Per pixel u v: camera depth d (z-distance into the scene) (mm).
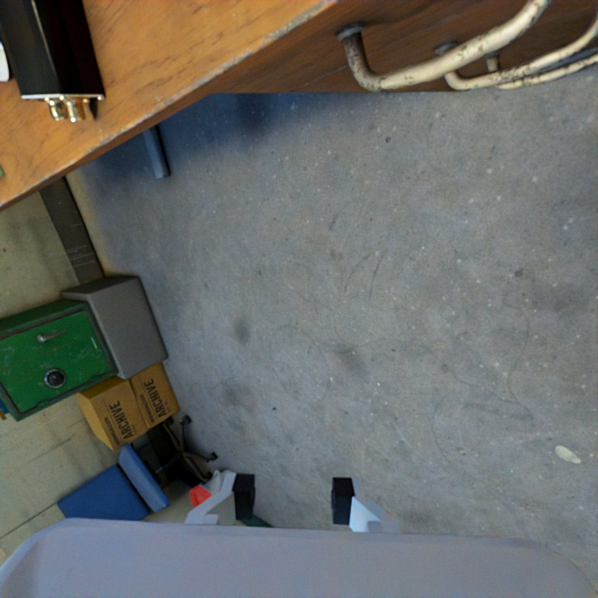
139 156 1520
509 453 1022
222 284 1547
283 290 1321
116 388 2160
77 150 389
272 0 187
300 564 126
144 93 281
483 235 817
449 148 783
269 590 117
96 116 337
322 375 1393
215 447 2423
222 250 1444
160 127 1353
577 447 893
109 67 294
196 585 119
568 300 768
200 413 2329
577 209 694
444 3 261
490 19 319
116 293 1945
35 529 2329
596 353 779
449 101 746
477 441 1073
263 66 303
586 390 823
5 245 1929
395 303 1044
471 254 851
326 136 950
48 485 2332
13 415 1755
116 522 145
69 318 1845
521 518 1095
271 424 1809
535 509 1049
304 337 1362
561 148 670
